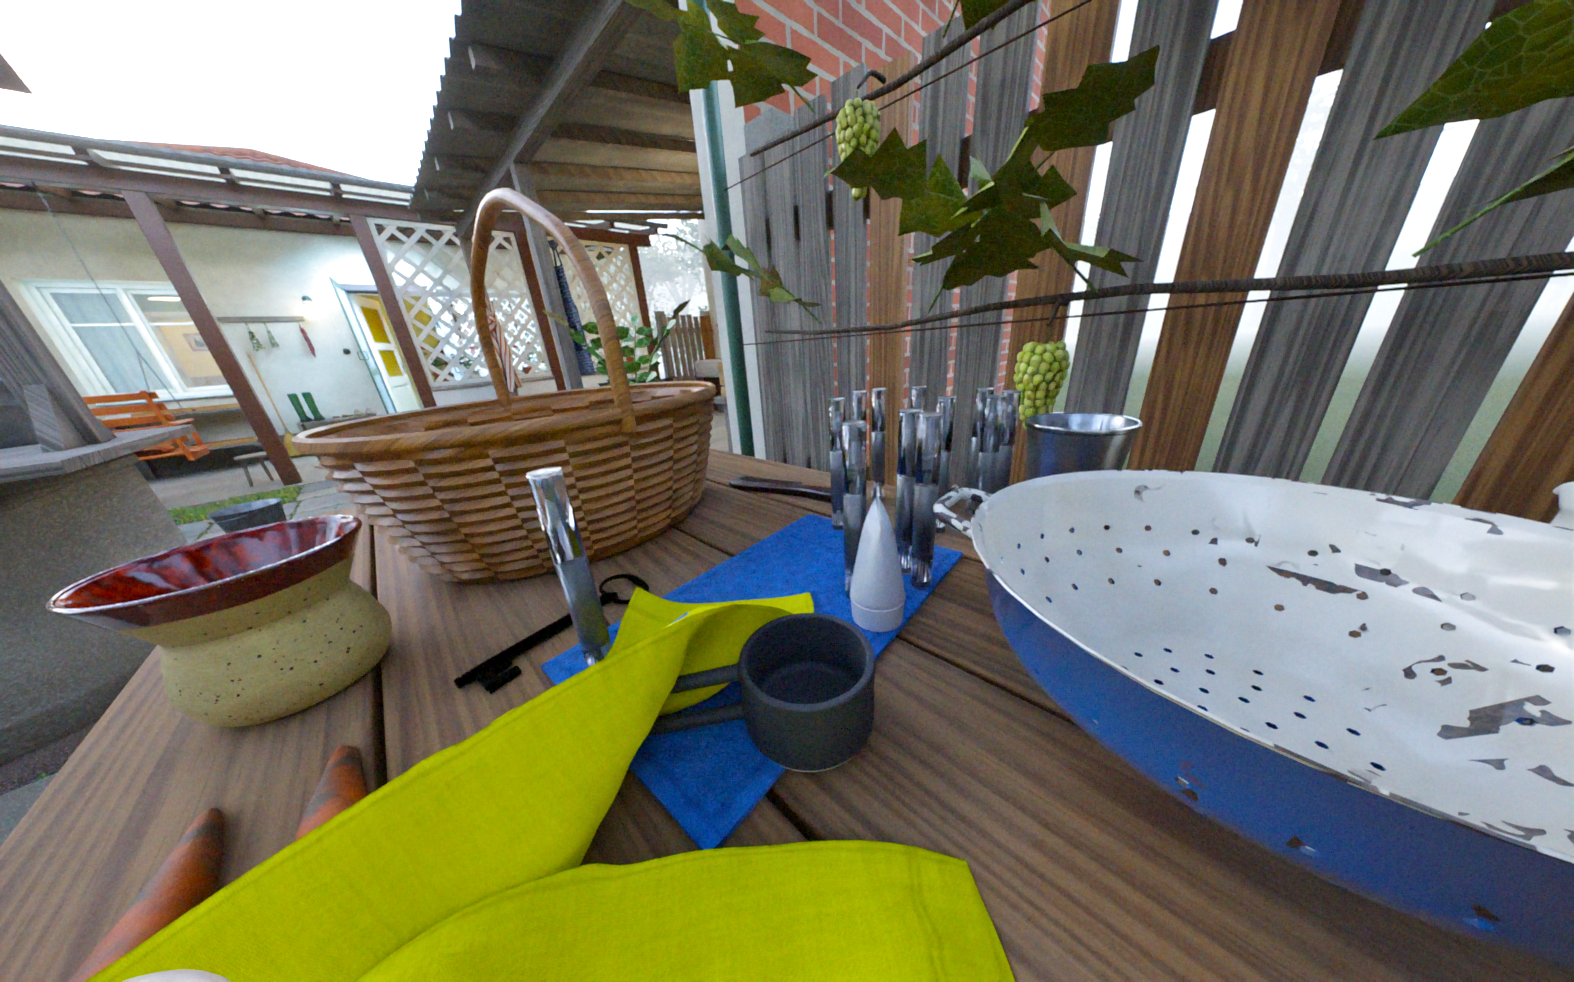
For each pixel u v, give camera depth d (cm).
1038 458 34.1
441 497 32.0
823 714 17.5
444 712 24.4
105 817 19.9
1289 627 21.9
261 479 434.2
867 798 18.1
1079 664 13.5
